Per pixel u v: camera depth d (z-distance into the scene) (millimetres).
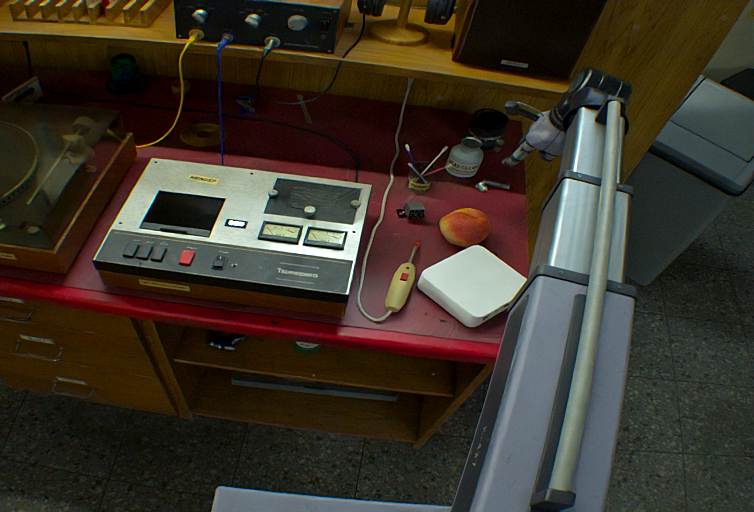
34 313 1075
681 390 1912
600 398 496
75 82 1329
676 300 2161
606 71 1243
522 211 1206
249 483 1576
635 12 1100
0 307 1098
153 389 1415
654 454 1752
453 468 1669
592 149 737
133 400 1520
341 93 1385
